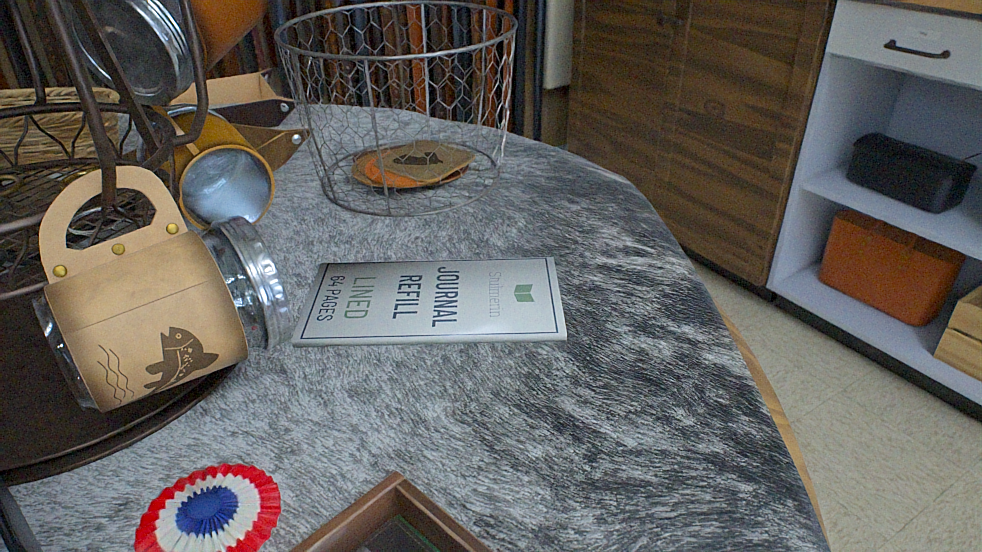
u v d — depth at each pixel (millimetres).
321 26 1962
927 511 1369
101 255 376
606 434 428
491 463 410
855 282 1792
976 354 1521
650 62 1993
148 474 409
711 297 575
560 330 509
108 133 808
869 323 1726
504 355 496
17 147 526
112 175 360
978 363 1524
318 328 518
